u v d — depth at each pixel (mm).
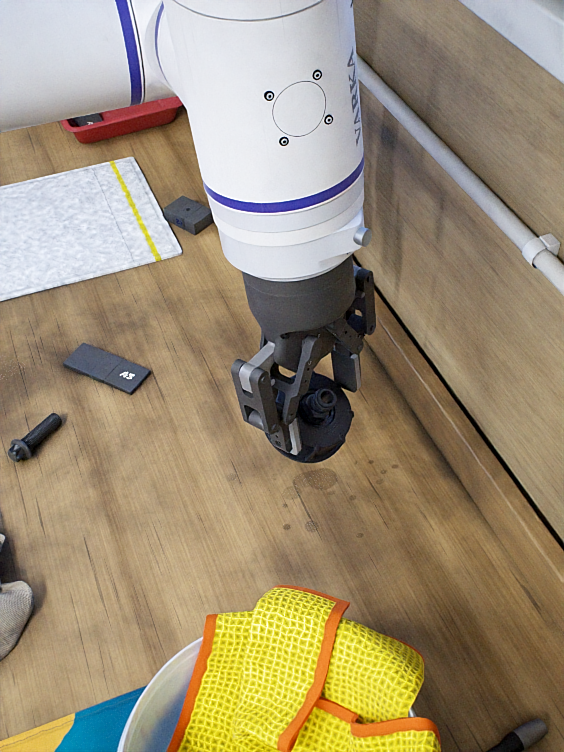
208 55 443
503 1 634
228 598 826
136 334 1075
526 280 737
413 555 853
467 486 897
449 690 760
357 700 583
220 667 601
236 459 939
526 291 742
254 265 535
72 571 849
